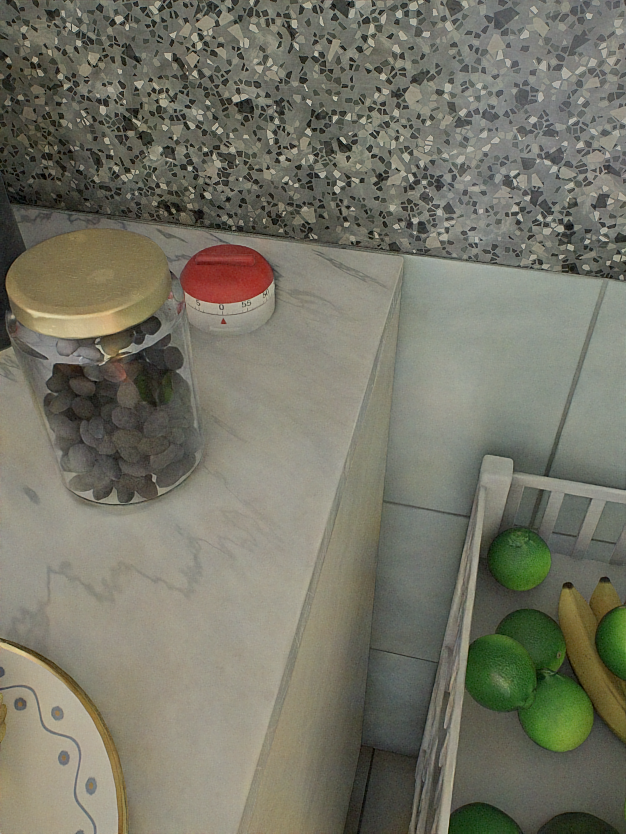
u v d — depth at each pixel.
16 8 0.549
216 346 0.529
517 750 0.613
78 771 0.317
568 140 0.520
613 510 0.747
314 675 0.482
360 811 1.170
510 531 0.695
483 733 0.623
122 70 0.561
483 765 0.605
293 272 0.591
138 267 0.362
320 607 0.456
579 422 0.683
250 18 0.515
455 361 0.670
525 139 0.527
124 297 0.345
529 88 0.504
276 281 0.583
